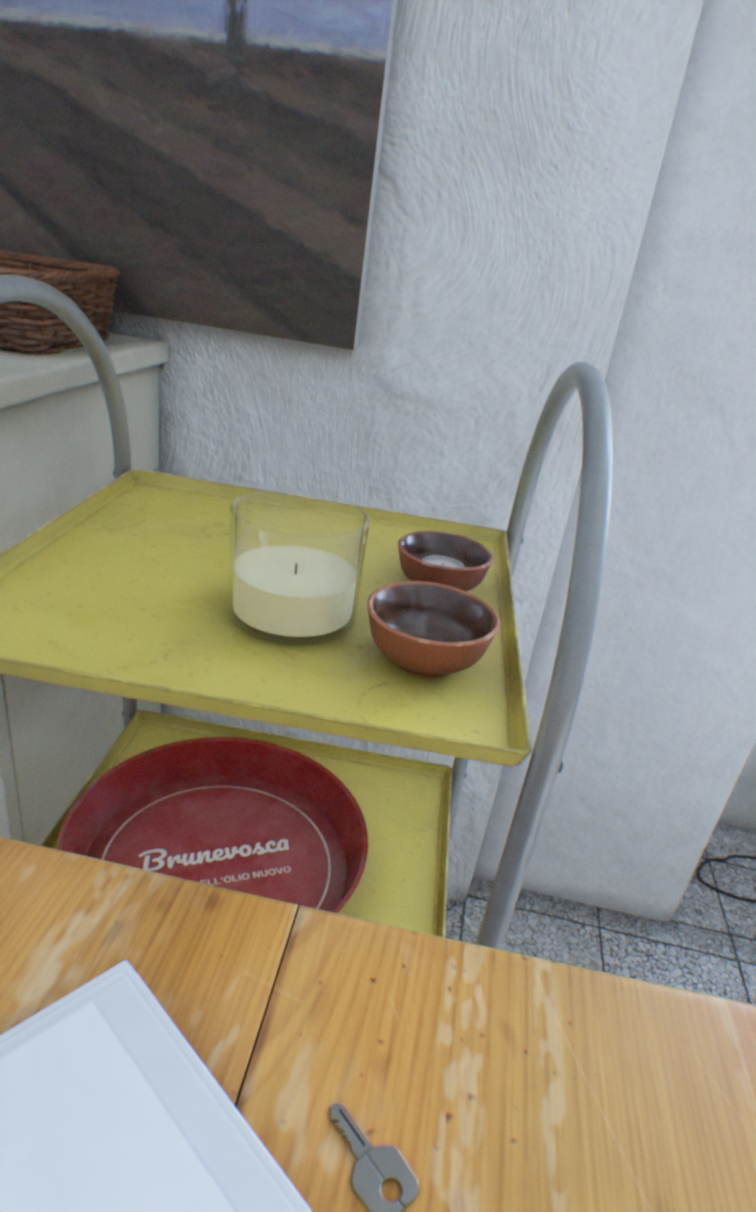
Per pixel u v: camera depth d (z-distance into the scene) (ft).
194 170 2.778
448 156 2.684
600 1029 0.974
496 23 2.484
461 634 1.759
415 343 2.996
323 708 1.495
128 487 2.489
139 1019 0.840
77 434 2.685
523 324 2.888
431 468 3.214
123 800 2.565
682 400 3.114
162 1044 0.818
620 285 2.786
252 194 2.777
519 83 2.548
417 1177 0.788
